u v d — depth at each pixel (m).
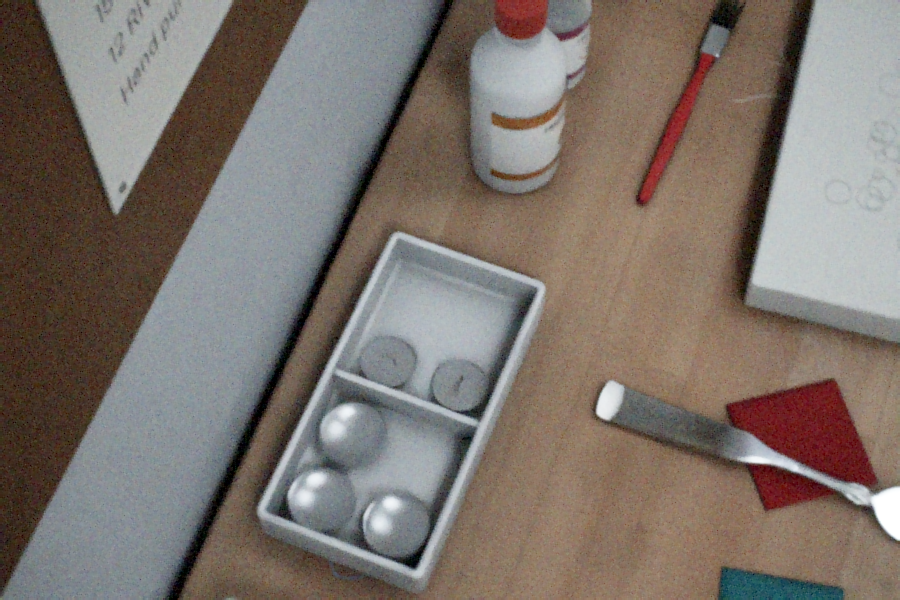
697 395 0.703
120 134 0.448
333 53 0.675
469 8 0.803
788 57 0.790
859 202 0.724
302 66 0.641
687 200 0.750
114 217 0.466
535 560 0.666
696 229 0.743
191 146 0.508
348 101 0.719
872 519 0.676
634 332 0.717
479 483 0.683
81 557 0.568
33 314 0.433
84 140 0.431
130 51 0.438
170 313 0.580
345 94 0.711
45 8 0.385
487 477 0.684
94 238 0.457
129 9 0.429
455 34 0.796
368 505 0.674
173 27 0.461
